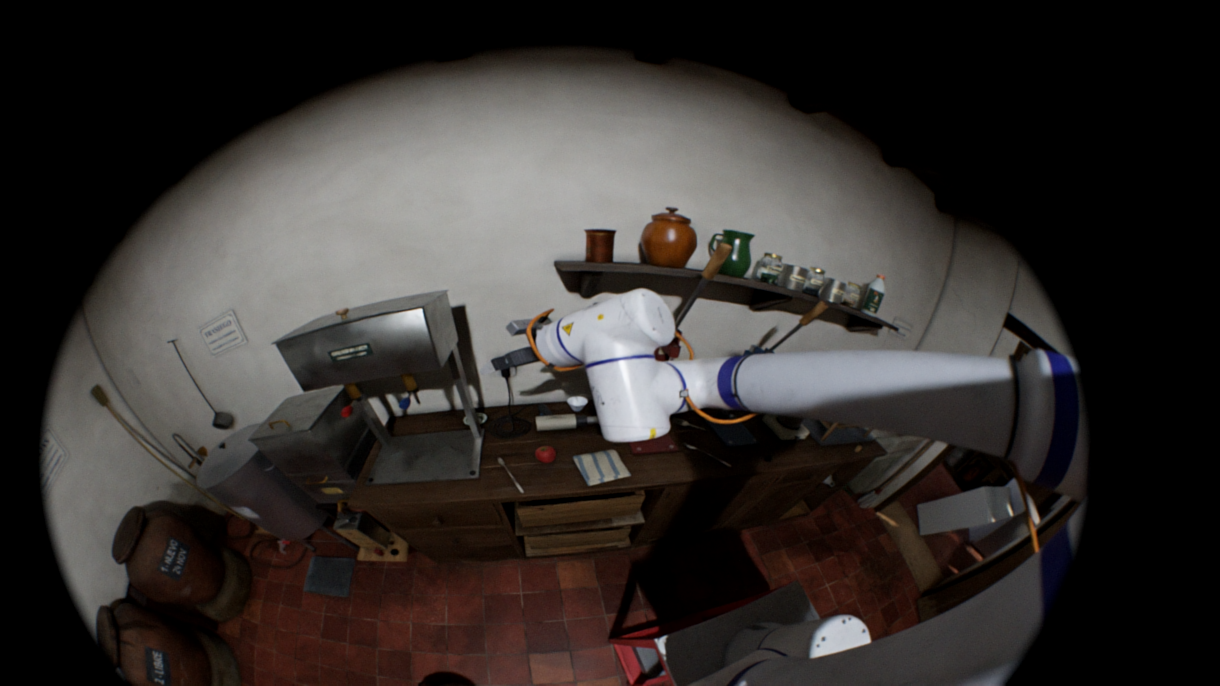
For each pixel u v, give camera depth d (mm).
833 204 439
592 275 691
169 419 850
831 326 1008
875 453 1044
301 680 786
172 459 1079
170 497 1016
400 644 1116
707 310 974
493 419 1214
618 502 1174
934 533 1359
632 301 307
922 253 453
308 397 918
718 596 1338
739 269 670
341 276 672
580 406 1203
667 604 1330
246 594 1111
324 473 947
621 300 319
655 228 580
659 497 1082
